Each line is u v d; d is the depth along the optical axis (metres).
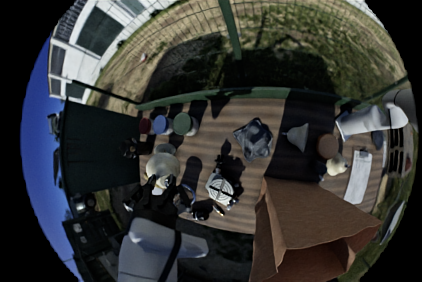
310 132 0.360
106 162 0.568
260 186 0.408
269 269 0.086
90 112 0.422
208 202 0.467
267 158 0.410
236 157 0.446
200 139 0.498
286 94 0.358
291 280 0.062
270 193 0.240
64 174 0.201
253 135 0.418
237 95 0.428
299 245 0.068
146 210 0.108
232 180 0.413
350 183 0.257
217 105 0.486
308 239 0.072
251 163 0.427
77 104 0.305
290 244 0.074
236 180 0.439
